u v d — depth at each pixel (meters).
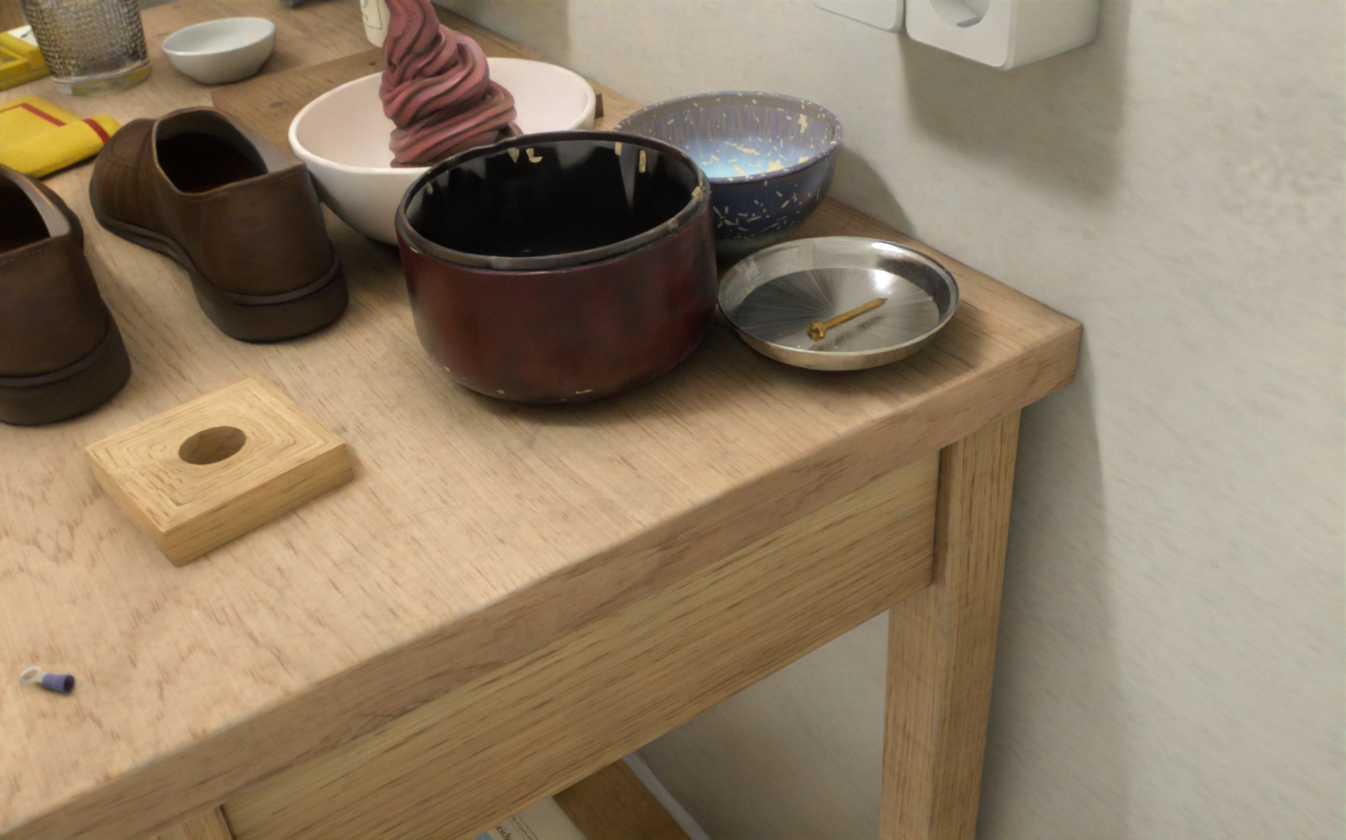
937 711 0.740
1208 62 0.507
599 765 0.602
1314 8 0.462
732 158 0.725
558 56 0.962
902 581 0.677
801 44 0.718
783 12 0.721
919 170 0.675
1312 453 0.533
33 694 0.448
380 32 1.001
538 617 0.493
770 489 0.537
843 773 1.002
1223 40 0.498
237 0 1.154
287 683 0.446
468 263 0.528
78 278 0.580
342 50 1.015
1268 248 0.516
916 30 0.563
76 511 0.535
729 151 0.725
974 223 0.655
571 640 0.554
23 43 1.011
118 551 0.512
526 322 0.533
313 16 1.097
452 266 0.530
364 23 1.017
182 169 0.803
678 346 0.566
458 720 0.537
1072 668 0.719
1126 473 0.629
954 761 0.776
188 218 0.630
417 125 0.683
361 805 0.527
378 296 0.674
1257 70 0.491
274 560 0.502
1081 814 0.761
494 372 0.551
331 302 0.643
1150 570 0.639
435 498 0.529
